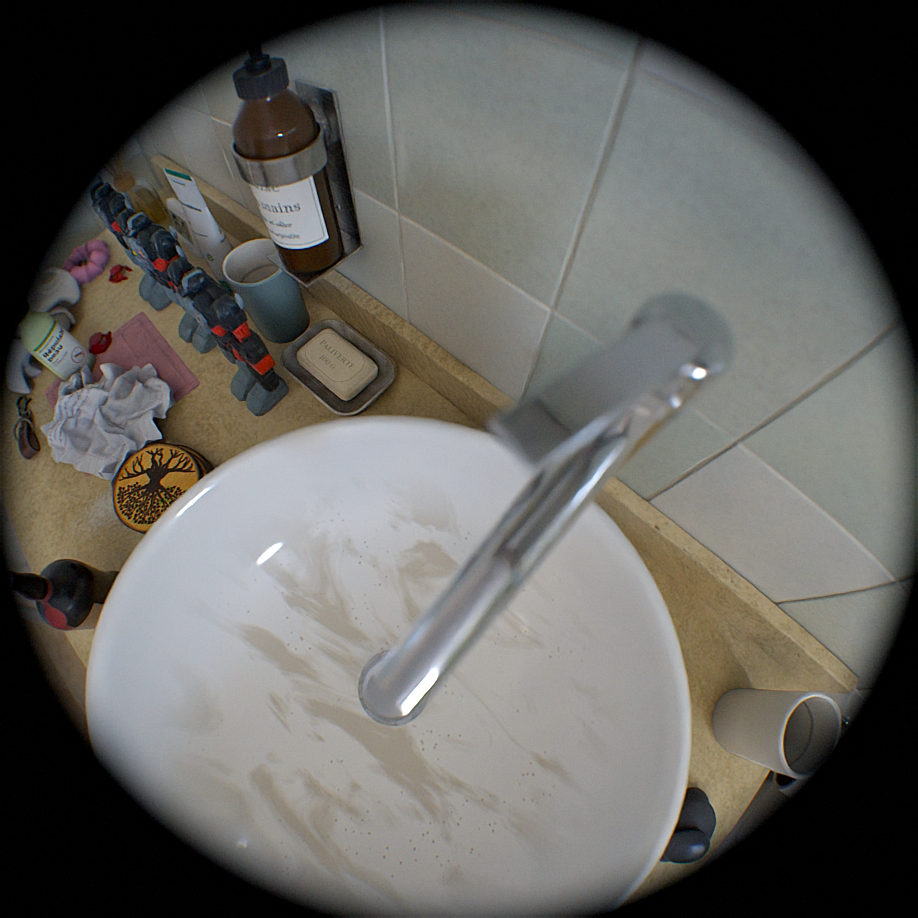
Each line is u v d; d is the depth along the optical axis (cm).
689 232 17.8
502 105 18.9
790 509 25.2
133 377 44.1
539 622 34.0
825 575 26.7
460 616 16.4
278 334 46.1
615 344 13.2
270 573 34.0
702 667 36.7
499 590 16.8
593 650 30.9
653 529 35.7
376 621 34.9
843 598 26.7
